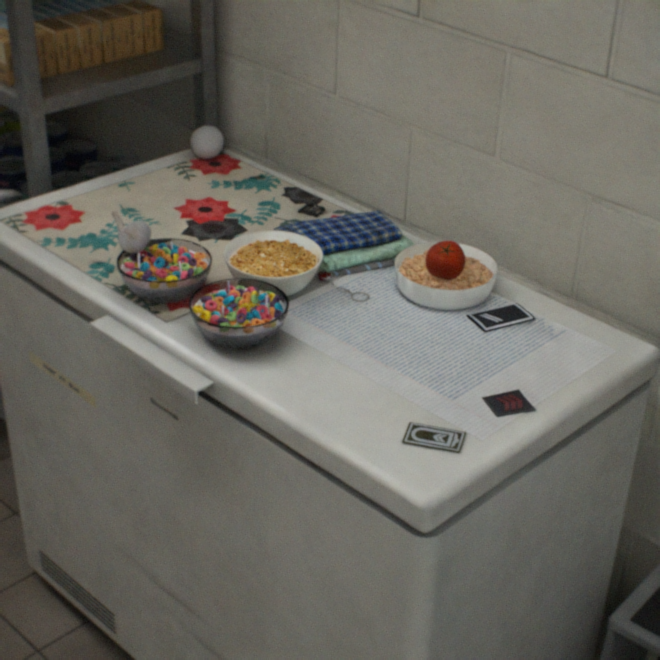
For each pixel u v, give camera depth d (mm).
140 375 1874
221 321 1724
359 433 1604
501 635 1822
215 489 1844
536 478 1686
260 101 2451
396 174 2255
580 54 1868
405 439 1594
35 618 2447
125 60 2406
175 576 2054
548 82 1932
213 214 2145
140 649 2275
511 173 2058
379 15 2134
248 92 2467
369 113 2246
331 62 2263
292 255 1922
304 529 1709
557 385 1731
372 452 1570
